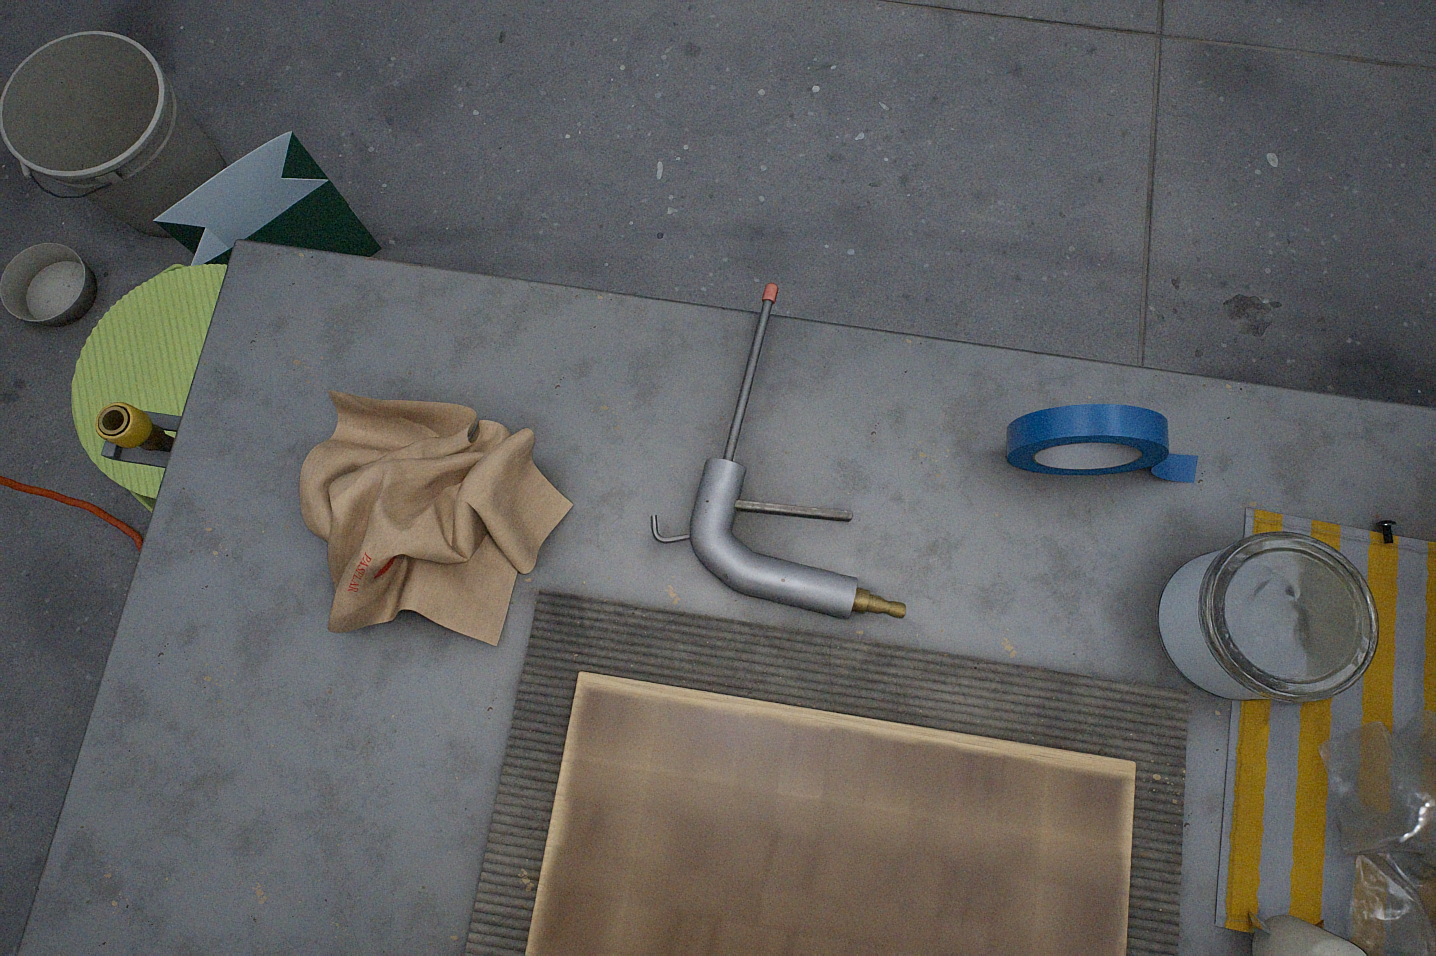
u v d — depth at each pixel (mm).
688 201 1708
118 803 613
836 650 619
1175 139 1723
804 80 1765
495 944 579
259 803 612
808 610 636
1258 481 652
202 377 682
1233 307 1643
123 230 1712
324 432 671
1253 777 605
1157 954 575
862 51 1778
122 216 1620
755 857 571
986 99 1749
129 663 634
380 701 626
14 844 1463
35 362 1653
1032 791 578
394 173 1731
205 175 1644
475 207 1712
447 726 621
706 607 637
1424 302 1641
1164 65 1761
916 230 1688
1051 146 1724
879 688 613
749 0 1808
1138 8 1791
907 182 1711
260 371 683
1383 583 633
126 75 1599
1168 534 644
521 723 611
